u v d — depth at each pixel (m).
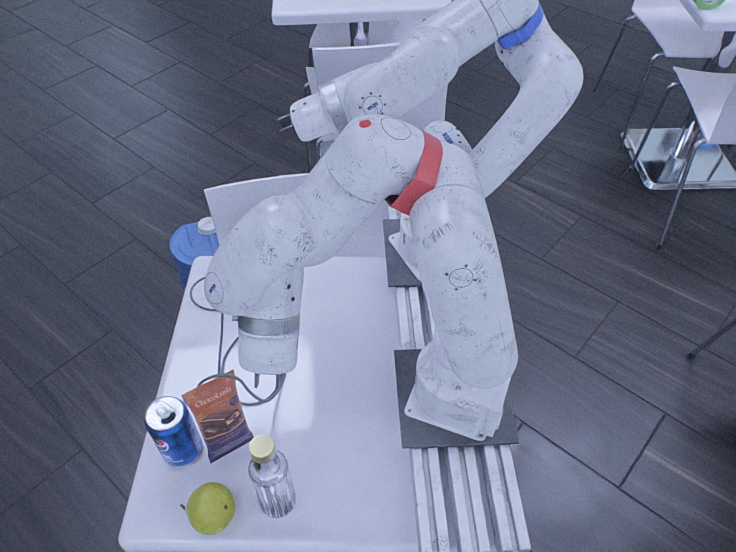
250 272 0.667
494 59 3.233
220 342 1.128
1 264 2.314
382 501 0.938
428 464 0.937
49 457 1.807
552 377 1.964
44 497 1.729
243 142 2.789
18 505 1.715
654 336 2.063
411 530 0.909
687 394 1.918
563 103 0.860
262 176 2.631
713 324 2.093
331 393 1.061
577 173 2.619
